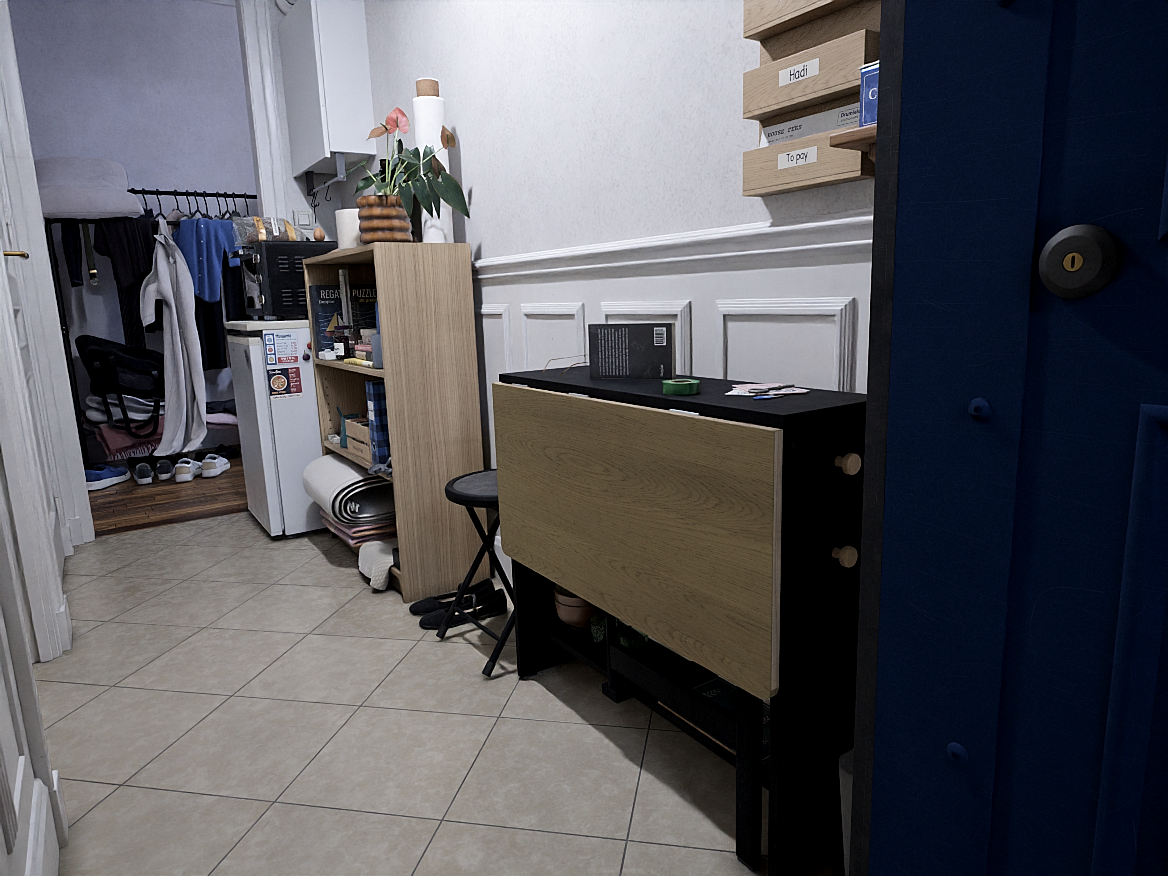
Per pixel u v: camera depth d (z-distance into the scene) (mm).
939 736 805
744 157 1305
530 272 2035
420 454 2245
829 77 1143
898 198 762
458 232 2405
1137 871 669
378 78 2801
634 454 1258
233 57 4733
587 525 1412
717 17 1376
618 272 1728
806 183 1204
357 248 2215
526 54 1931
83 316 4478
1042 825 727
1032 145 651
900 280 772
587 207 1796
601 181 1736
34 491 1964
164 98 4557
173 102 4586
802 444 1033
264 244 2774
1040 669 709
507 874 1196
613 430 1300
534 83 1917
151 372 4298
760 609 1057
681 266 1547
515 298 2150
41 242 2794
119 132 4454
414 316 2176
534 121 1941
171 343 4117
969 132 694
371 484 2546
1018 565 713
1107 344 627
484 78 2131
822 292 1263
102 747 1583
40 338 2824
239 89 4776
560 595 1690
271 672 1883
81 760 1540
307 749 1551
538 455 1535
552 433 1476
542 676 1816
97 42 4337
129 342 4055
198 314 4256
